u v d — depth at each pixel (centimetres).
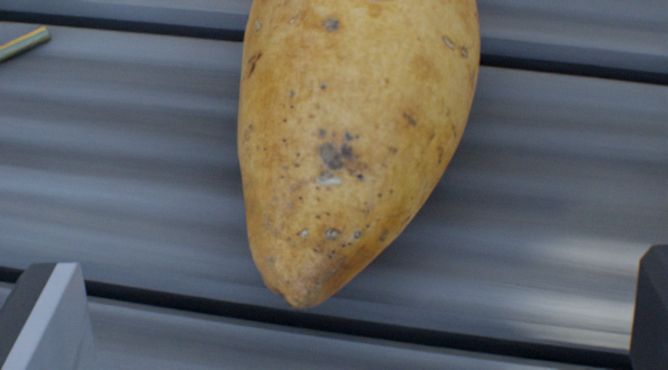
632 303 24.1
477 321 24.5
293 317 25.8
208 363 24.7
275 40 23.9
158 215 27.1
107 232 27.0
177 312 25.7
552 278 24.7
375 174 22.6
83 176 28.0
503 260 25.2
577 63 28.4
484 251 25.4
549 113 27.3
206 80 29.3
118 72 29.8
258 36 24.9
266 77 23.6
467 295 24.8
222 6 30.7
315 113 22.6
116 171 28.0
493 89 27.9
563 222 25.5
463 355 24.1
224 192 27.2
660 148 26.3
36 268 16.7
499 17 29.3
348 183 22.5
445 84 23.4
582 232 25.3
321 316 25.4
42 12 31.8
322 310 25.3
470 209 26.0
